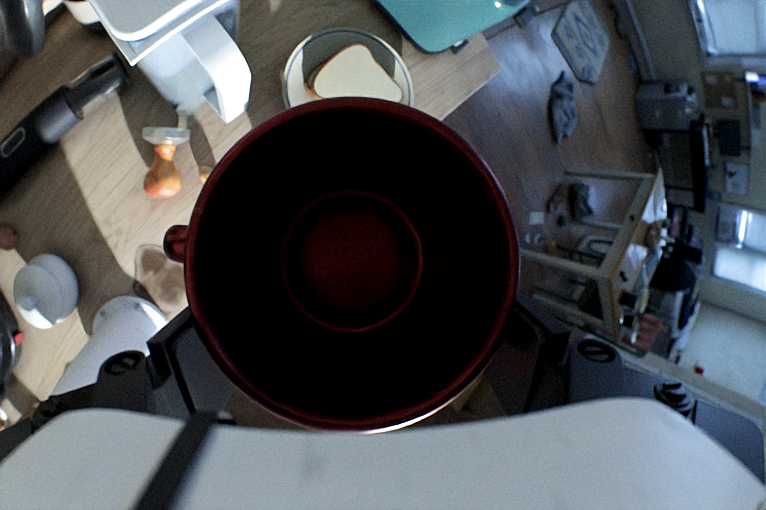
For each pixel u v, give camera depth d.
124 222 0.301
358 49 0.346
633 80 2.350
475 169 0.075
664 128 2.284
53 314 0.222
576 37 1.765
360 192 0.149
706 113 1.979
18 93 0.177
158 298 0.340
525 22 0.298
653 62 2.166
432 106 0.447
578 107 1.915
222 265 0.082
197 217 0.068
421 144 0.081
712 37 1.330
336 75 0.345
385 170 0.116
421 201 0.124
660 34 1.836
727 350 2.806
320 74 0.336
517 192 1.772
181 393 0.060
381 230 0.149
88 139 0.253
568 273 2.266
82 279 0.285
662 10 1.602
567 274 2.261
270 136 0.071
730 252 2.671
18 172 0.193
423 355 0.099
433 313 0.120
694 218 3.018
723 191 2.334
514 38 1.510
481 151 1.579
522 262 1.939
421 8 0.318
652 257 1.416
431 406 0.075
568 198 2.047
